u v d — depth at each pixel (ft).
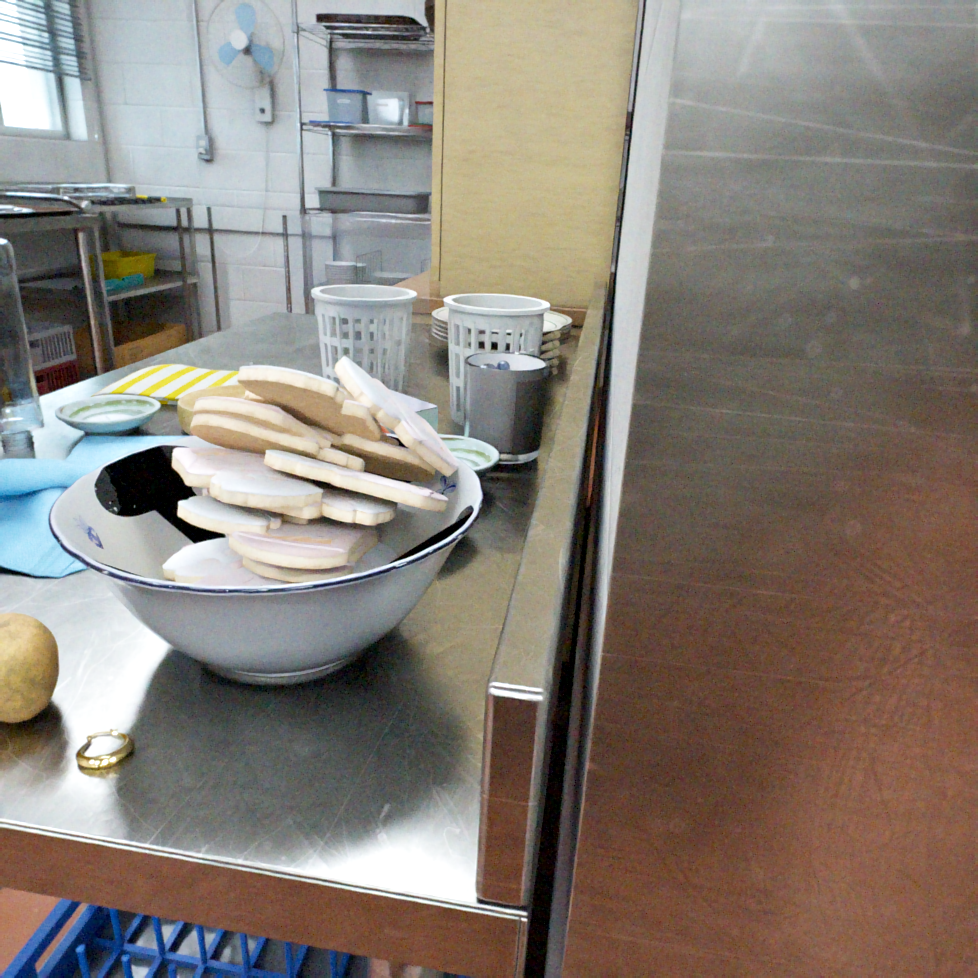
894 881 0.723
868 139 0.503
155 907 1.046
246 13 11.983
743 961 0.791
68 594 1.569
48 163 12.375
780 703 0.671
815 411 0.573
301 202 11.942
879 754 0.674
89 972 2.853
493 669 0.858
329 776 1.131
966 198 0.507
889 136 0.501
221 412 1.274
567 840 1.506
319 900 0.988
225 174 13.546
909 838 0.702
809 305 0.547
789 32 0.488
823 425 0.576
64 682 1.305
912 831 0.699
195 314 14.615
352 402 1.280
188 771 1.127
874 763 0.678
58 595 1.563
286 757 1.163
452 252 4.654
